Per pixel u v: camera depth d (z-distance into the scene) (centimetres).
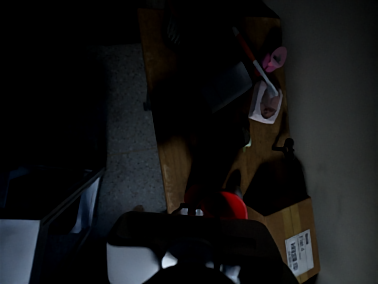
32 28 88.6
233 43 35.2
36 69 89.9
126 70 103.1
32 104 90.1
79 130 97.1
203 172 34.4
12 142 88.3
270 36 37.8
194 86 33.1
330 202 34.2
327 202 34.8
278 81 39.0
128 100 104.2
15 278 35.2
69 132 95.7
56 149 94.2
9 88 86.9
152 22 30.2
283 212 31.4
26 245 35.5
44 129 92.1
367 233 29.0
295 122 39.1
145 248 14.7
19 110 88.5
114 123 102.4
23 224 35.2
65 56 93.5
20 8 86.8
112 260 15.2
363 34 25.5
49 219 40.4
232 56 35.2
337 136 31.1
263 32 37.2
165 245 15.9
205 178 34.6
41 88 90.9
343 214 32.2
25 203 70.6
